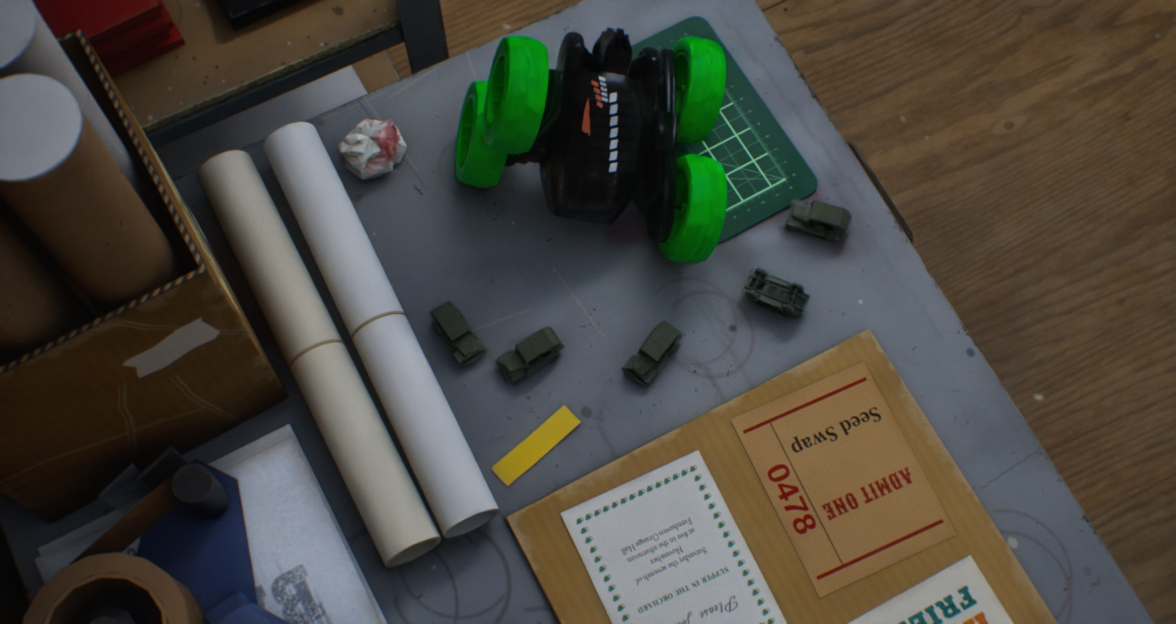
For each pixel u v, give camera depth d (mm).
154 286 811
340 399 989
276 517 994
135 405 904
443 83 1125
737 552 990
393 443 997
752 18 1149
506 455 1019
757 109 1117
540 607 983
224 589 972
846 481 1010
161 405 924
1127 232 2077
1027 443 1028
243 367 943
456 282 1066
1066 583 993
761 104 1119
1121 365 2005
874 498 1006
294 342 1006
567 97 1009
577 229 1083
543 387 1038
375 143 1073
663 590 981
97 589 942
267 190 1067
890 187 2098
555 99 951
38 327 787
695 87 1038
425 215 1085
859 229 1085
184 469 948
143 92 1142
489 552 996
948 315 1061
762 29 1146
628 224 1084
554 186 1022
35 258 764
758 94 1125
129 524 954
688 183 1012
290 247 1039
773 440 1019
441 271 1069
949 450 1025
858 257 1077
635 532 995
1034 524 1007
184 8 1170
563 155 1012
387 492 967
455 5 2198
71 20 1098
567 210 1027
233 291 1062
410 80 1126
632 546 991
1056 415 1978
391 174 1097
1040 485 1017
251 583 974
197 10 1169
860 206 1092
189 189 1091
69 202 695
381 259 1072
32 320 778
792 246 1080
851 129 2131
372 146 1072
